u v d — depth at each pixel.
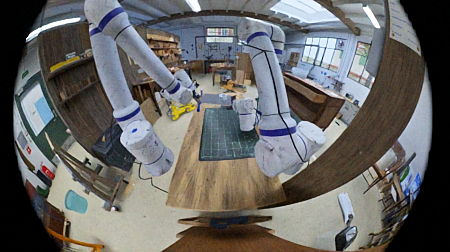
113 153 0.734
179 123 1.827
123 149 0.898
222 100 1.152
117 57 0.260
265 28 0.333
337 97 0.882
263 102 0.352
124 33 0.176
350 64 1.412
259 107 0.639
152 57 0.302
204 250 0.176
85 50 0.386
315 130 0.350
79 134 0.484
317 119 1.110
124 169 0.856
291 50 4.167
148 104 1.583
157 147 0.397
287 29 3.505
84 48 0.388
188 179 0.438
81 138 0.507
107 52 0.203
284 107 0.310
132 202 0.643
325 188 0.195
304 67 3.515
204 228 0.459
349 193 0.530
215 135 0.700
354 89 1.445
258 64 0.343
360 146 0.113
